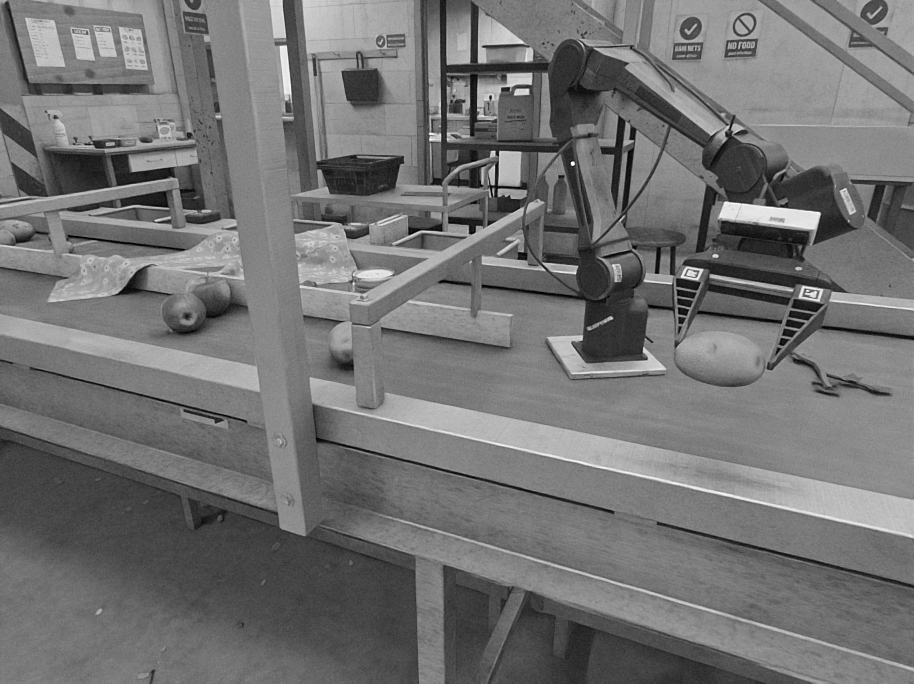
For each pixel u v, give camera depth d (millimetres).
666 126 2071
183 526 1837
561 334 1019
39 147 4353
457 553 727
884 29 3907
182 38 2677
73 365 854
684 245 4878
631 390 827
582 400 801
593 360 885
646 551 650
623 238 862
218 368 781
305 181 3597
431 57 8520
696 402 794
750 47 4225
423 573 752
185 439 904
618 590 672
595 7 3928
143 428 936
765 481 548
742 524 535
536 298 1197
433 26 8355
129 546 1759
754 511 526
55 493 1995
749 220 615
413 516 771
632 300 882
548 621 1501
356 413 672
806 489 537
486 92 8384
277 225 585
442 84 3163
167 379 782
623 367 871
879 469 651
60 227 1310
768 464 661
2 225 1652
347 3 4455
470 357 933
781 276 613
